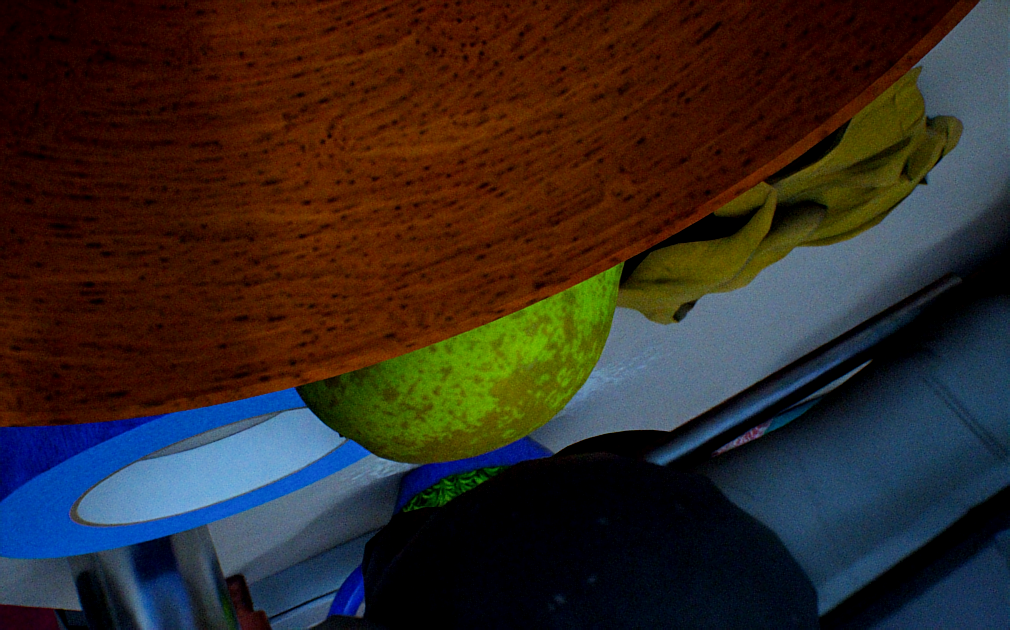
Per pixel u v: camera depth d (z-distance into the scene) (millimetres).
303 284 160
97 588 405
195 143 152
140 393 146
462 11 156
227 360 154
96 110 142
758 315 504
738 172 153
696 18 150
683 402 634
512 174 163
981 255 570
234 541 524
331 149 160
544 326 207
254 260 158
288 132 158
